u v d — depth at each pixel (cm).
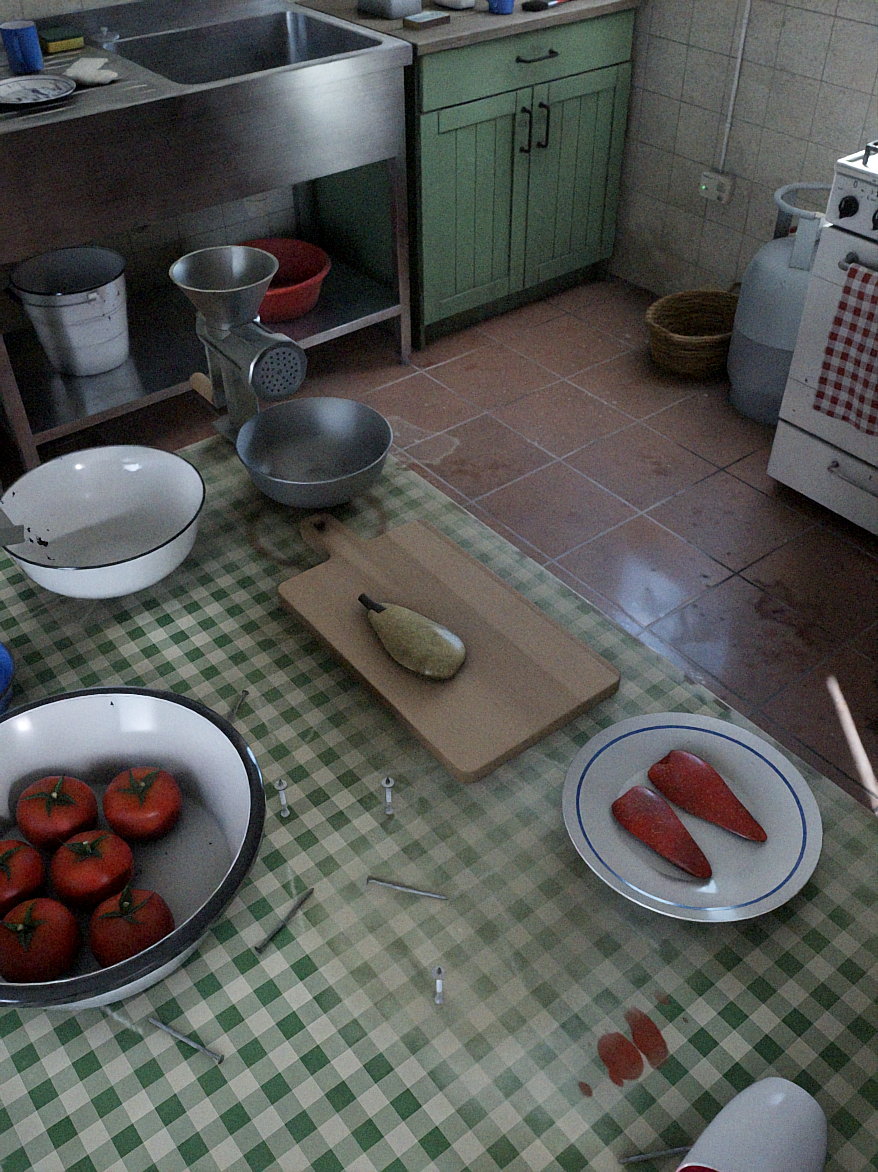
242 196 255.9
